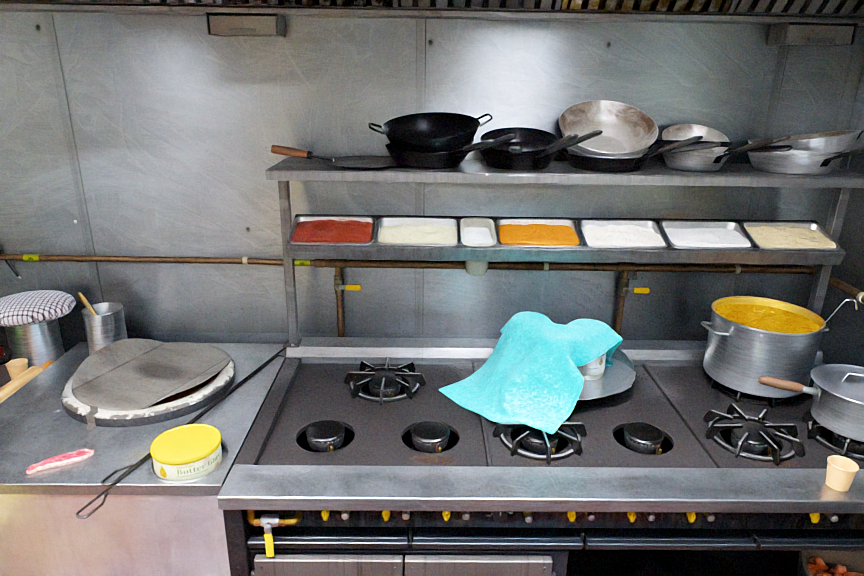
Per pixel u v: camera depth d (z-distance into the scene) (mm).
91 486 1431
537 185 2081
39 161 2039
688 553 1786
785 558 1817
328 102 1985
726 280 2202
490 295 2212
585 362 1758
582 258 1873
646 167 1907
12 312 1936
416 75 1960
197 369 1916
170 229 2120
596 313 2240
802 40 1842
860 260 1968
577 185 2082
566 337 1742
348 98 1982
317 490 1390
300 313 2228
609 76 1967
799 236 1926
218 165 2049
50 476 1455
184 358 1994
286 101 1983
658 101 1994
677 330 2265
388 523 1462
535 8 1811
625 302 2226
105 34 1911
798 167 1788
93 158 2037
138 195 2080
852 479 1404
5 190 2069
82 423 1675
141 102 1979
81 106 1981
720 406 1813
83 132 2009
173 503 1454
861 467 1537
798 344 1718
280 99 1981
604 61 1951
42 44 1919
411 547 1469
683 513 1461
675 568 1665
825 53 1950
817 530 1525
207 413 1734
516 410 1684
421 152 1767
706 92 1986
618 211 2114
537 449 1606
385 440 1619
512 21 1911
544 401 1717
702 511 1388
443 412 1758
